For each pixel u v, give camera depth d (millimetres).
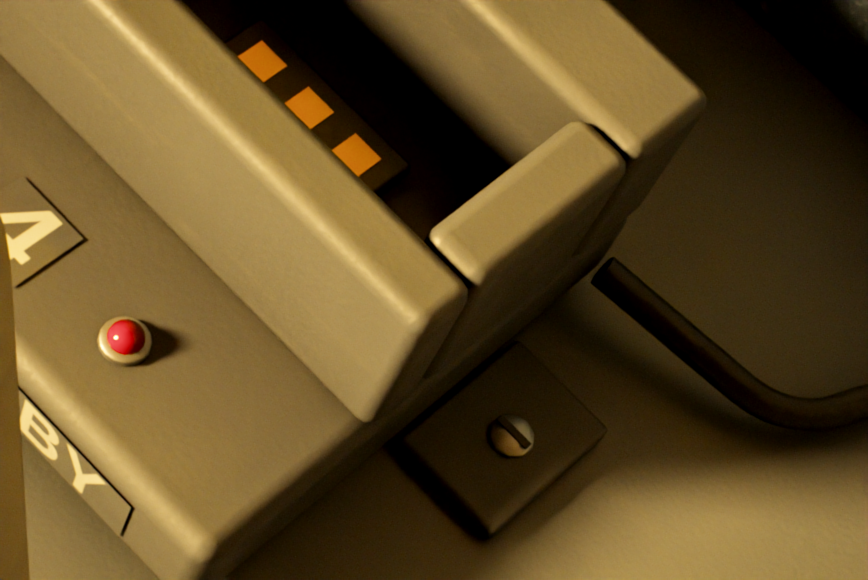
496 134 369
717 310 411
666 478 391
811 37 444
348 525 371
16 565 103
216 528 338
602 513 384
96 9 337
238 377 351
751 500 394
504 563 375
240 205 339
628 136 350
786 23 447
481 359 380
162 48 335
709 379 393
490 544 376
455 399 382
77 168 361
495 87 363
